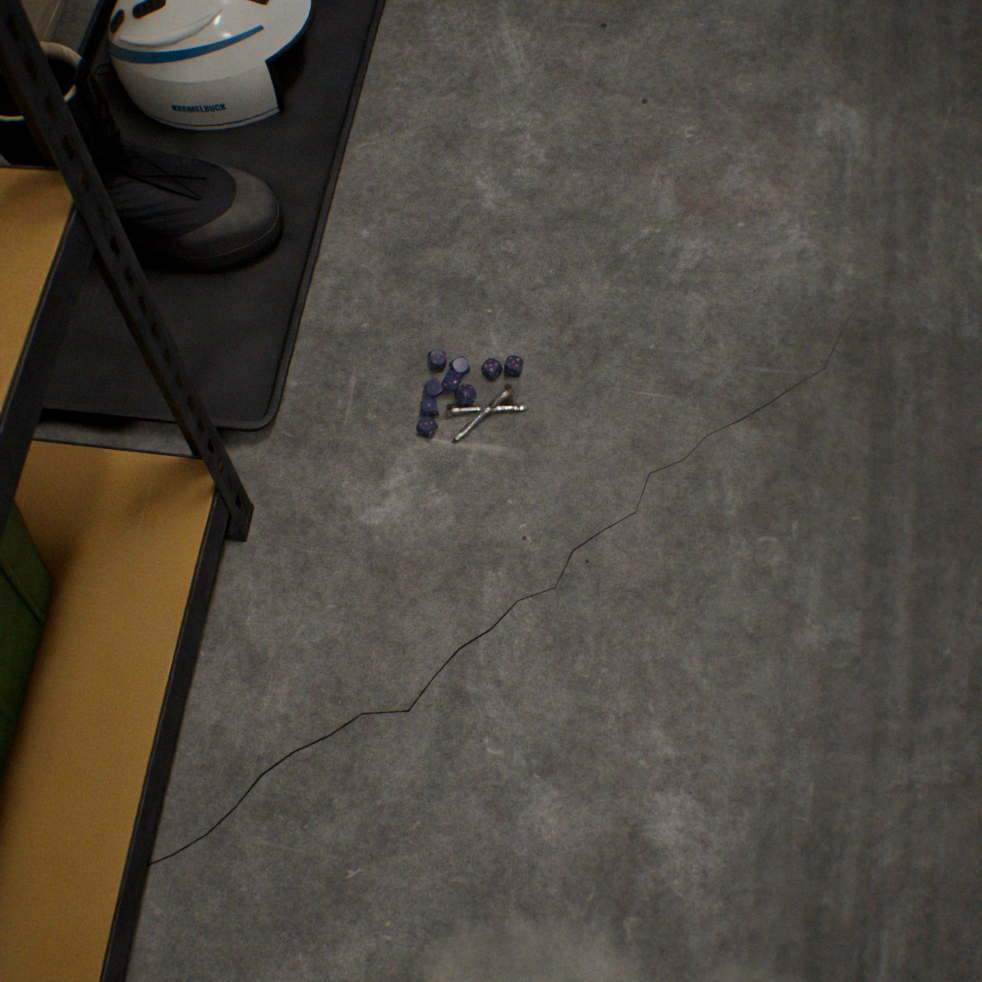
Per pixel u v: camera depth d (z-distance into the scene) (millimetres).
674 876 1279
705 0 1712
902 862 1269
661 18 1703
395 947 1268
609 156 1618
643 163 1611
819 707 1336
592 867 1288
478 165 1624
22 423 920
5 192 971
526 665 1373
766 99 1641
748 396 1478
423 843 1307
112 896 1192
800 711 1336
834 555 1399
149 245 1558
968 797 1289
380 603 1409
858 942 1241
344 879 1297
